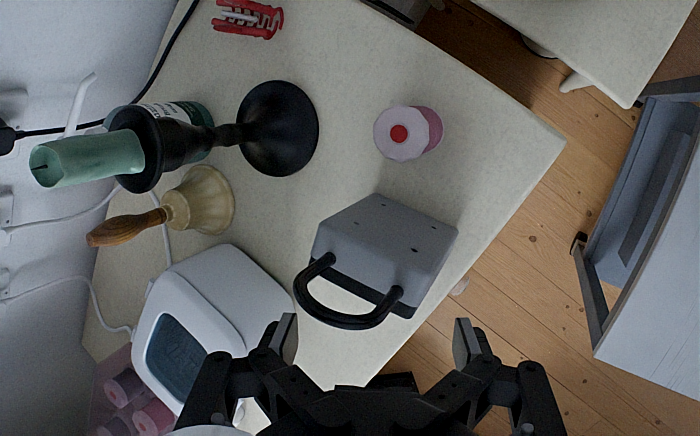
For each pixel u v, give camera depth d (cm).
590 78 36.0
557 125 104.4
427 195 37.2
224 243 46.0
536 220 112.7
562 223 109.8
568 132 103.7
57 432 84.7
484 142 34.1
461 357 19.6
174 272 38.4
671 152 70.5
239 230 46.5
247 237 46.3
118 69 44.9
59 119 41.6
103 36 39.8
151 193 50.4
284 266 45.2
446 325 131.1
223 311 37.7
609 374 112.6
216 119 44.3
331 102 38.7
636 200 81.6
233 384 17.6
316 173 41.0
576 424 120.3
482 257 121.4
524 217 113.9
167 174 49.2
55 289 58.3
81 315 69.0
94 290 62.7
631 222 83.0
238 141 35.2
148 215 39.1
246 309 39.2
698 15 80.1
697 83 49.6
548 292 115.7
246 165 44.1
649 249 52.9
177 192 42.0
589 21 34.5
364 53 36.3
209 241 48.8
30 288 52.7
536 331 119.6
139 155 24.9
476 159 34.7
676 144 68.7
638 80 33.9
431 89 34.8
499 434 132.5
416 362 138.6
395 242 30.0
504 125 33.1
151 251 53.7
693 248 48.2
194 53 43.5
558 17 35.6
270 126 38.2
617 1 32.8
